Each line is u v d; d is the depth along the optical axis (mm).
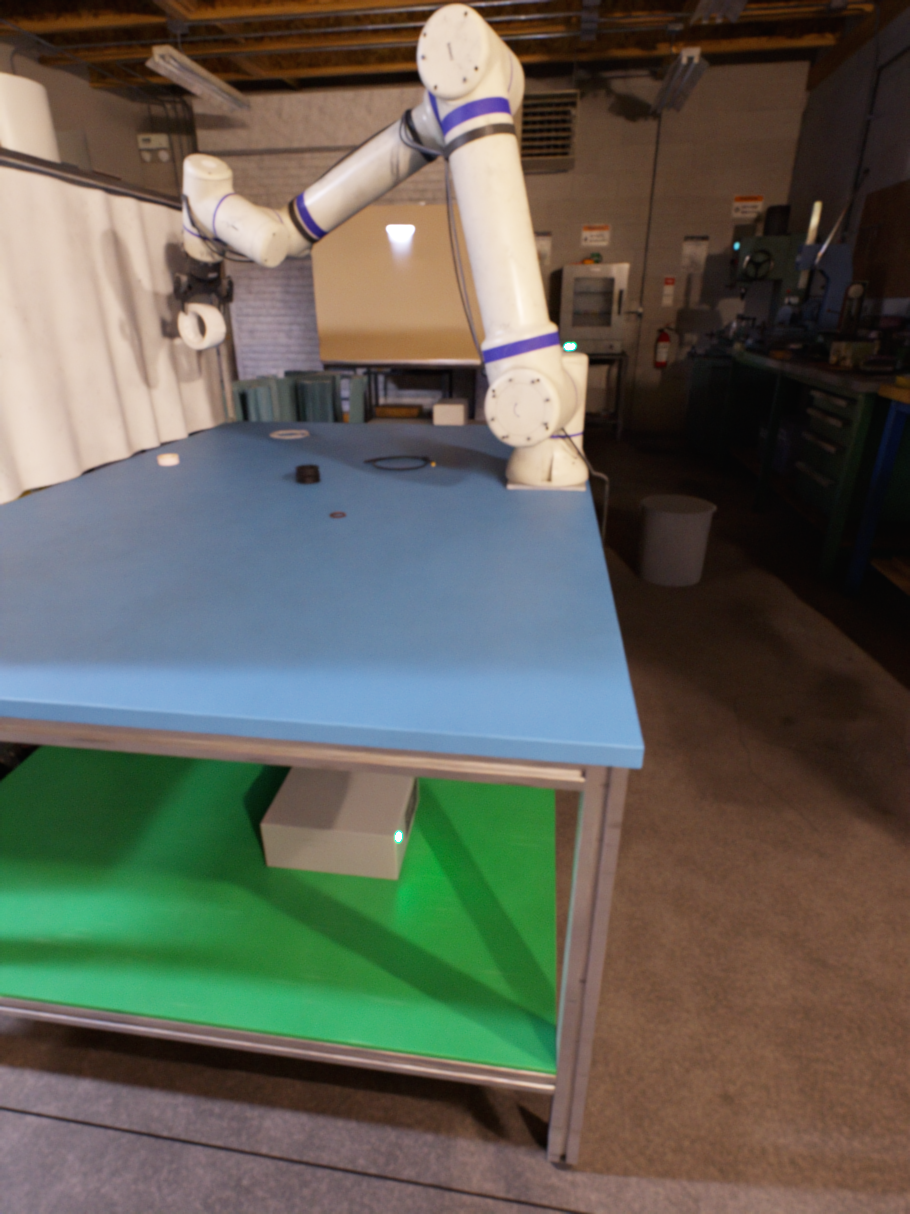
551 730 680
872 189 4260
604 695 741
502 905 1138
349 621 918
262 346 6931
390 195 6208
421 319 4414
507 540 1230
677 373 6489
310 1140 1023
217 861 1231
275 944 1071
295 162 6222
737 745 1930
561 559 1137
